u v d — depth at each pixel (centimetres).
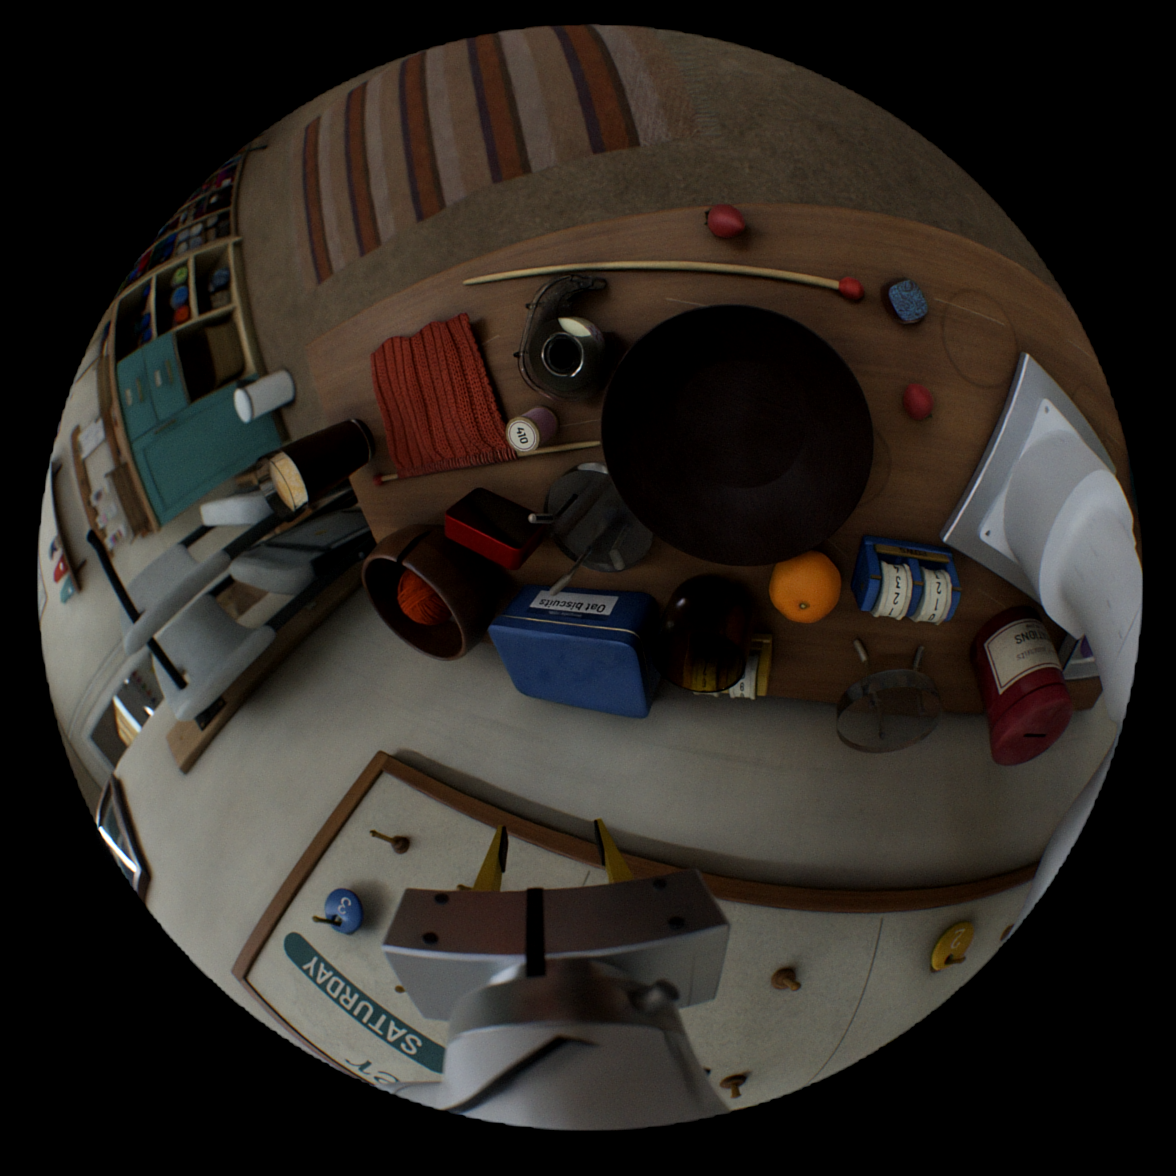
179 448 113.6
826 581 27.4
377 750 46.6
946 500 23.2
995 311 13.3
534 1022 6.1
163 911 15.6
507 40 29.6
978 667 25.8
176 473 114.8
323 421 156.4
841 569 30.7
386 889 29.5
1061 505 12.2
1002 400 16.8
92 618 90.1
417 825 35.8
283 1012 12.7
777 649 38.3
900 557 26.5
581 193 73.2
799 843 29.9
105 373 58.1
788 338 20.1
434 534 41.3
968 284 13.5
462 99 54.6
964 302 14.5
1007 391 16.1
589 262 23.9
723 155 55.8
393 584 49.1
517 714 49.2
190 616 61.0
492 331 29.8
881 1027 9.2
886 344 19.5
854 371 21.7
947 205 35.9
